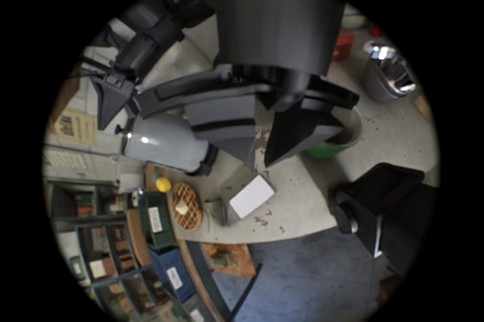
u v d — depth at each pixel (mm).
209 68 300
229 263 875
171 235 415
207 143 262
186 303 249
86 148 269
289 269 831
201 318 226
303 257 798
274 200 206
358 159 133
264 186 199
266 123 232
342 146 86
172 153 195
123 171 703
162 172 537
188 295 287
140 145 138
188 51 208
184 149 211
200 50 220
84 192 595
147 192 402
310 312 507
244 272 853
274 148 91
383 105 94
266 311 771
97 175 526
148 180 677
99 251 656
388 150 96
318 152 133
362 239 51
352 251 558
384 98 73
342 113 103
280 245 938
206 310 281
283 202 197
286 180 200
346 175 144
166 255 339
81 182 432
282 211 196
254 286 960
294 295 702
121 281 593
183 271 360
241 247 913
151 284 1075
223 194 265
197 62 260
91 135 242
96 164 421
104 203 1066
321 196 164
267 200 213
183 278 336
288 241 909
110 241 953
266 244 1009
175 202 347
